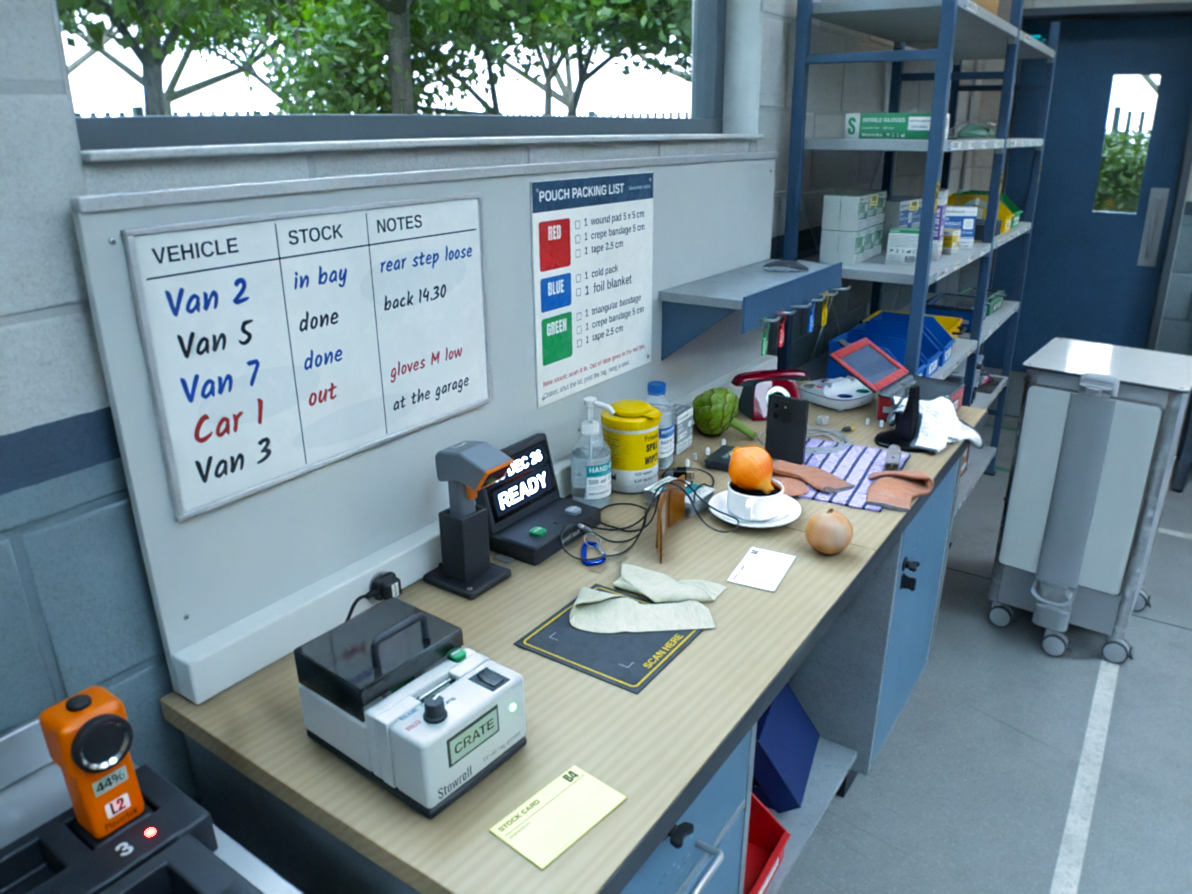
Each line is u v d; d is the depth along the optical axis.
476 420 1.428
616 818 0.862
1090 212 4.196
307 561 1.186
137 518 0.972
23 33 0.802
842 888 1.785
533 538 1.388
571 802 0.880
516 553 1.382
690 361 2.028
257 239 1.016
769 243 2.278
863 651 1.877
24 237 0.841
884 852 1.874
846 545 1.370
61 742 0.723
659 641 1.161
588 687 1.069
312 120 1.208
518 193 1.405
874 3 2.081
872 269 2.307
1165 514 3.509
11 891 0.746
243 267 1.008
